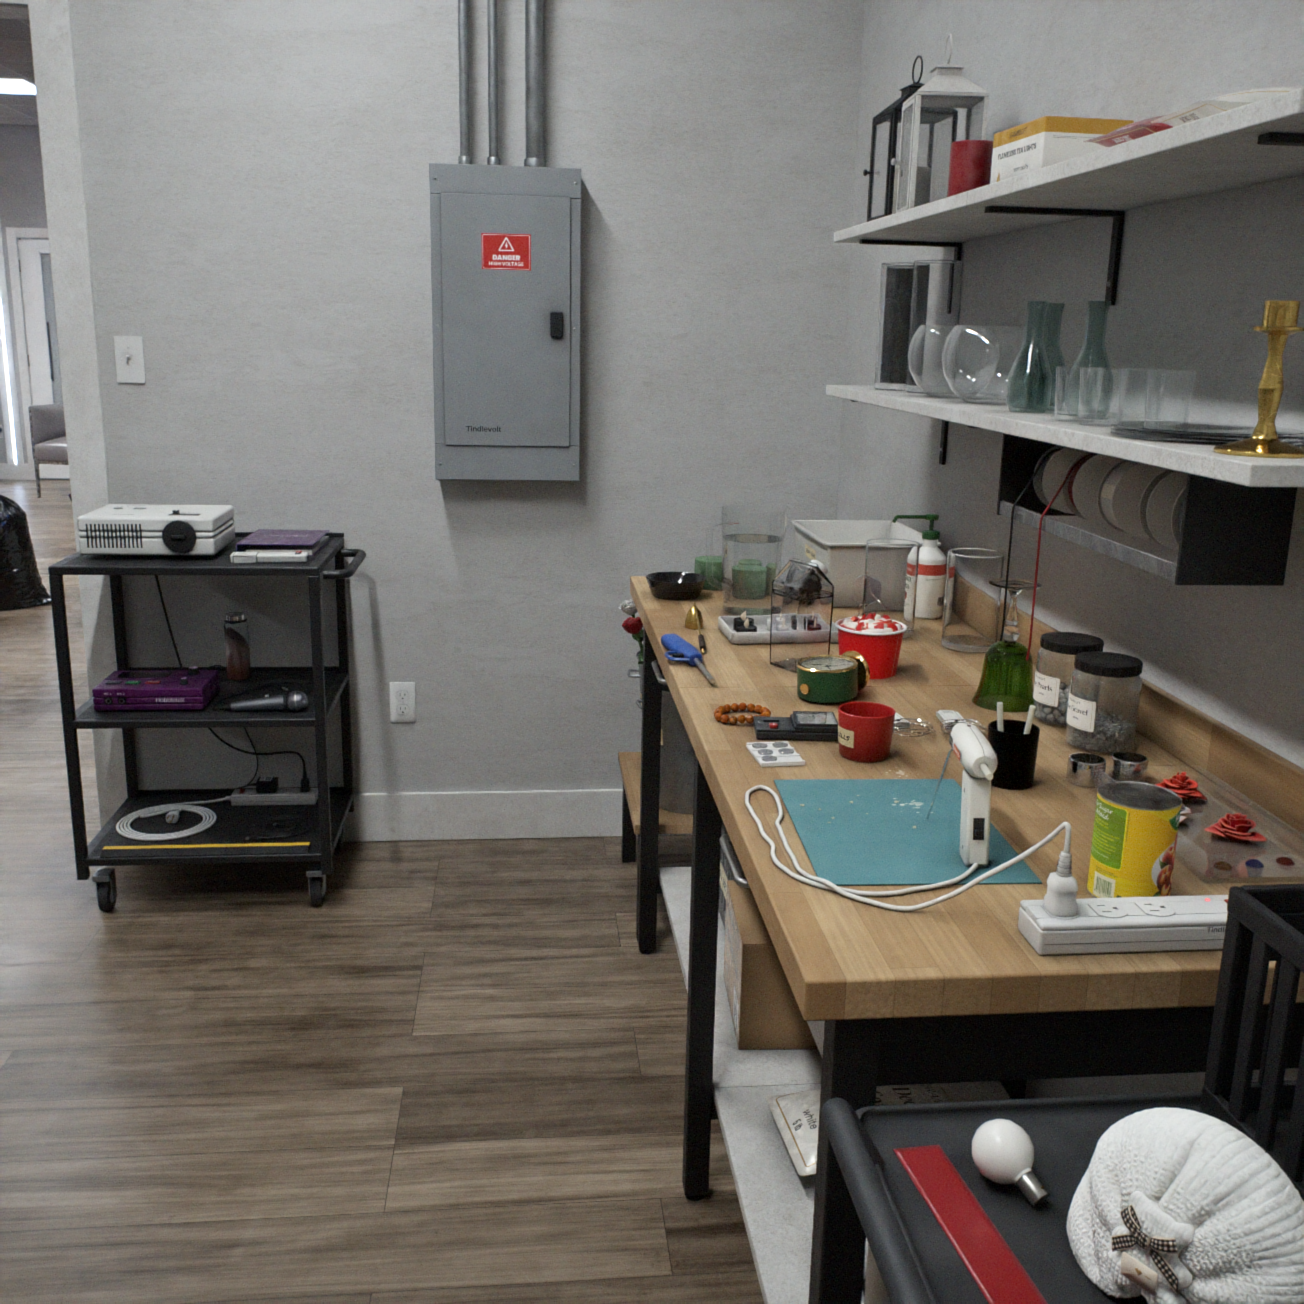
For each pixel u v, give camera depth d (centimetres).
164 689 301.7
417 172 318.6
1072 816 144.2
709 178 326.4
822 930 115.1
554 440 327.0
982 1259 85.9
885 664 199.6
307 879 332.5
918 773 157.2
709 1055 206.2
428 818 357.9
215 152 312.6
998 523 231.2
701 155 324.9
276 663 344.3
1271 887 97.4
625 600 318.8
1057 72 205.0
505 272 315.9
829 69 323.2
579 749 359.3
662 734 297.7
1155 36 173.3
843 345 340.2
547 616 349.2
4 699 482.6
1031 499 183.1
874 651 198.4
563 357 322.3
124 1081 242.5
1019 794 150.8
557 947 299.1
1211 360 159.5
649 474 342.9
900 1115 100.9
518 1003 273.8
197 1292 190.3
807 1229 177.1
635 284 330.7
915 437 279.9
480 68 314.5
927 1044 114.7
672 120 322.1
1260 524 132.3
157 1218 205.7
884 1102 195.0
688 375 337.7
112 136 309.3
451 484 337.9
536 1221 207.1
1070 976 108.6
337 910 315.3
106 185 311.8
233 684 327.3
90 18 302.8
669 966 291.3
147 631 338.6
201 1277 193.3
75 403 321.3
